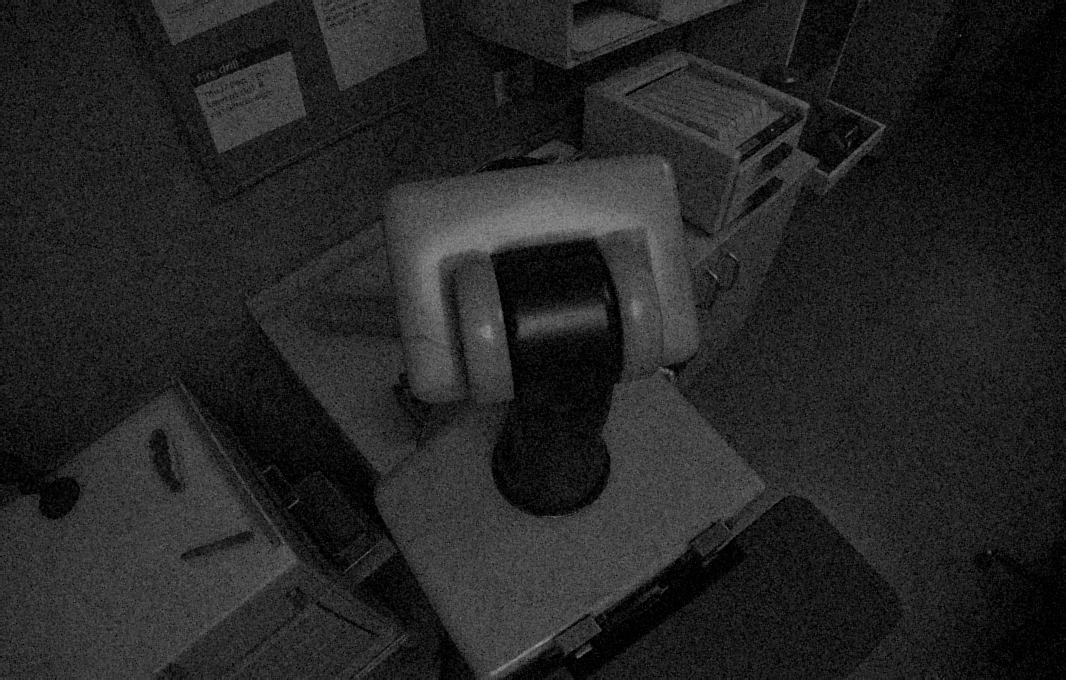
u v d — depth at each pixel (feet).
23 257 2.319
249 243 3.312
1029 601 4.865
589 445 0.820
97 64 2.106
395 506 1.015
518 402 0.700
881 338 7.094
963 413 6.313
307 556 2.818
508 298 0.635
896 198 9.011
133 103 2.322
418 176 4.010
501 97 4.050
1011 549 5.211
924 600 4.970
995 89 11.964
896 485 5.784
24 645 2.142
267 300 3.611
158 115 2.447
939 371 6.726
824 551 0.956
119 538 2.483
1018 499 5.559
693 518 0.988
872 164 9.585
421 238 0.681
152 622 2.234
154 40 2.180
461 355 0.693
